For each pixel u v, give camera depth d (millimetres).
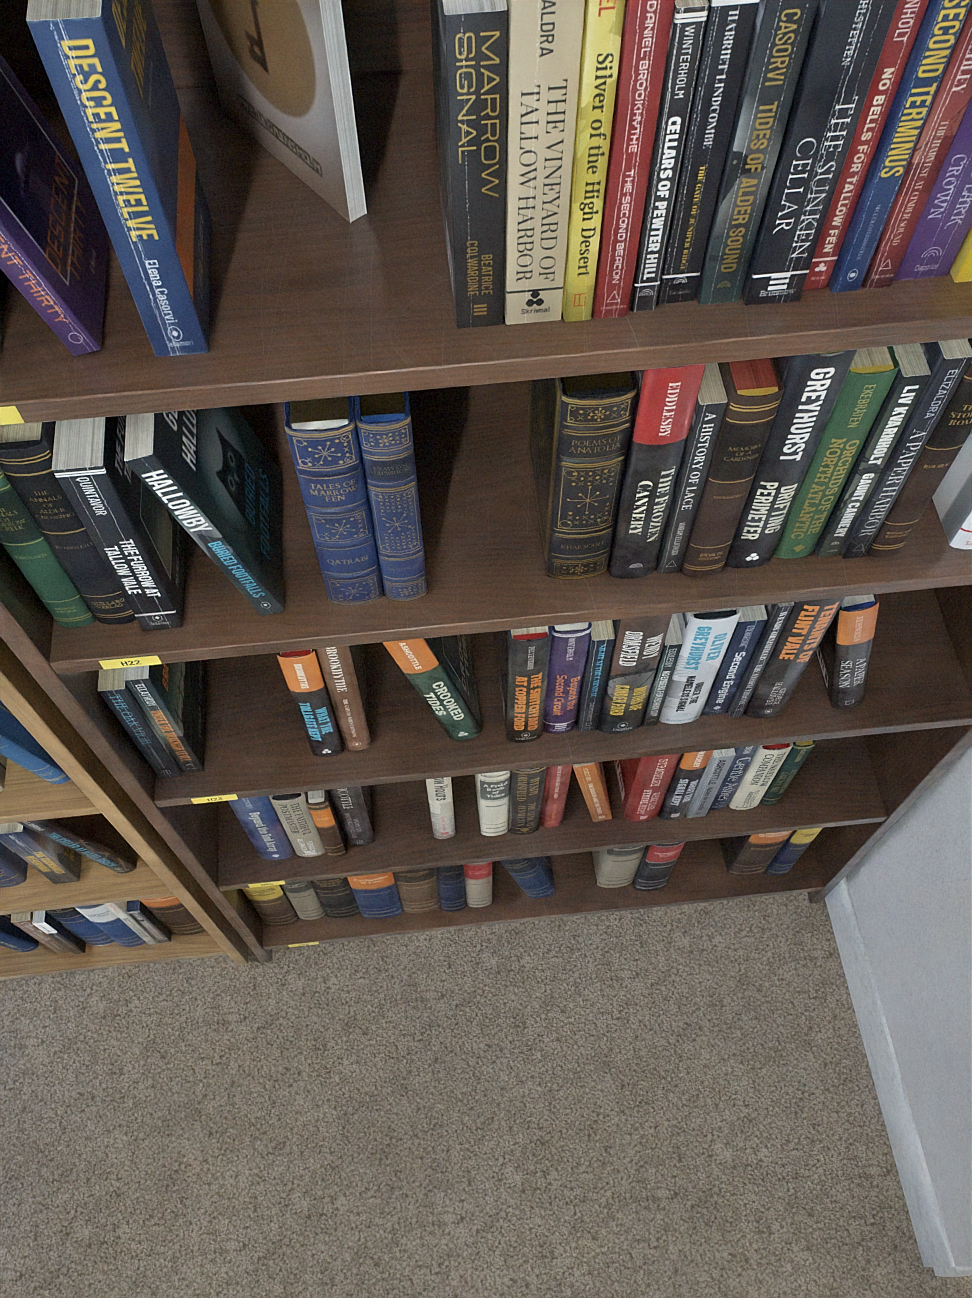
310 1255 1553
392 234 671
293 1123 1632
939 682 1179
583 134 530
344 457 724
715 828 1419
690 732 1156
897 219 600
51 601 844
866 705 1168
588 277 608
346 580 852
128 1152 1618
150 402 622
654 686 1077
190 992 1723
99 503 731
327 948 1751
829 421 755
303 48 598
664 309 638
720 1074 1656
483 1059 1670
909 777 1347
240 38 647
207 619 881
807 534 871
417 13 710
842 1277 1533
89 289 626
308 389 626
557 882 1706
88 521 747
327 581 857
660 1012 1698
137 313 643
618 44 493
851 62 512
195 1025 1700
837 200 590
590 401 706
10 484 727
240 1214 1578
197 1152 1617
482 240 581
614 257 597
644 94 515
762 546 870
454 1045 1680
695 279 626
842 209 595
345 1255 1552
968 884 1307
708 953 1739
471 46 489
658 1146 1611
